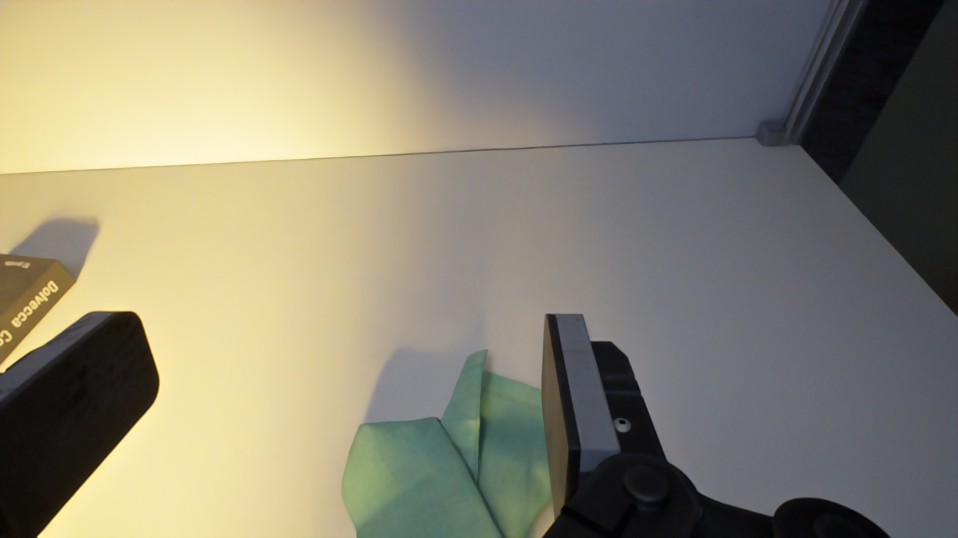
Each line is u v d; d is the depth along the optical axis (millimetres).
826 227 681
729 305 591
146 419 497
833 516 56
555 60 721
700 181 752
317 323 576
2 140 738
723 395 511
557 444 81
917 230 1456
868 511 435
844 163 2043
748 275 623
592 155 799
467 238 671
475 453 449
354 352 549
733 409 501
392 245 663
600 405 76
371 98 738
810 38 728
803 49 738
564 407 76
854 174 1527
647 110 785
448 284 615
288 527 429
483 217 699
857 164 1509
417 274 627
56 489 86
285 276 626
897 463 463
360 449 438
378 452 434
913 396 509
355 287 613
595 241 665
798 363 536
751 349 549
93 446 94
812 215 698
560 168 776
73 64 674
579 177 760
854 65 2631
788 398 508
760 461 465
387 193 737
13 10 626
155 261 645
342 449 475
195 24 653
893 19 3038
